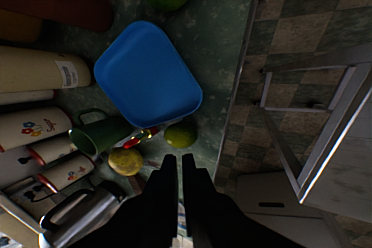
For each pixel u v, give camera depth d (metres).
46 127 0.349
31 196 0.430
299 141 0.968
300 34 0.714
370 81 0.127
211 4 0.141
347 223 1.111
